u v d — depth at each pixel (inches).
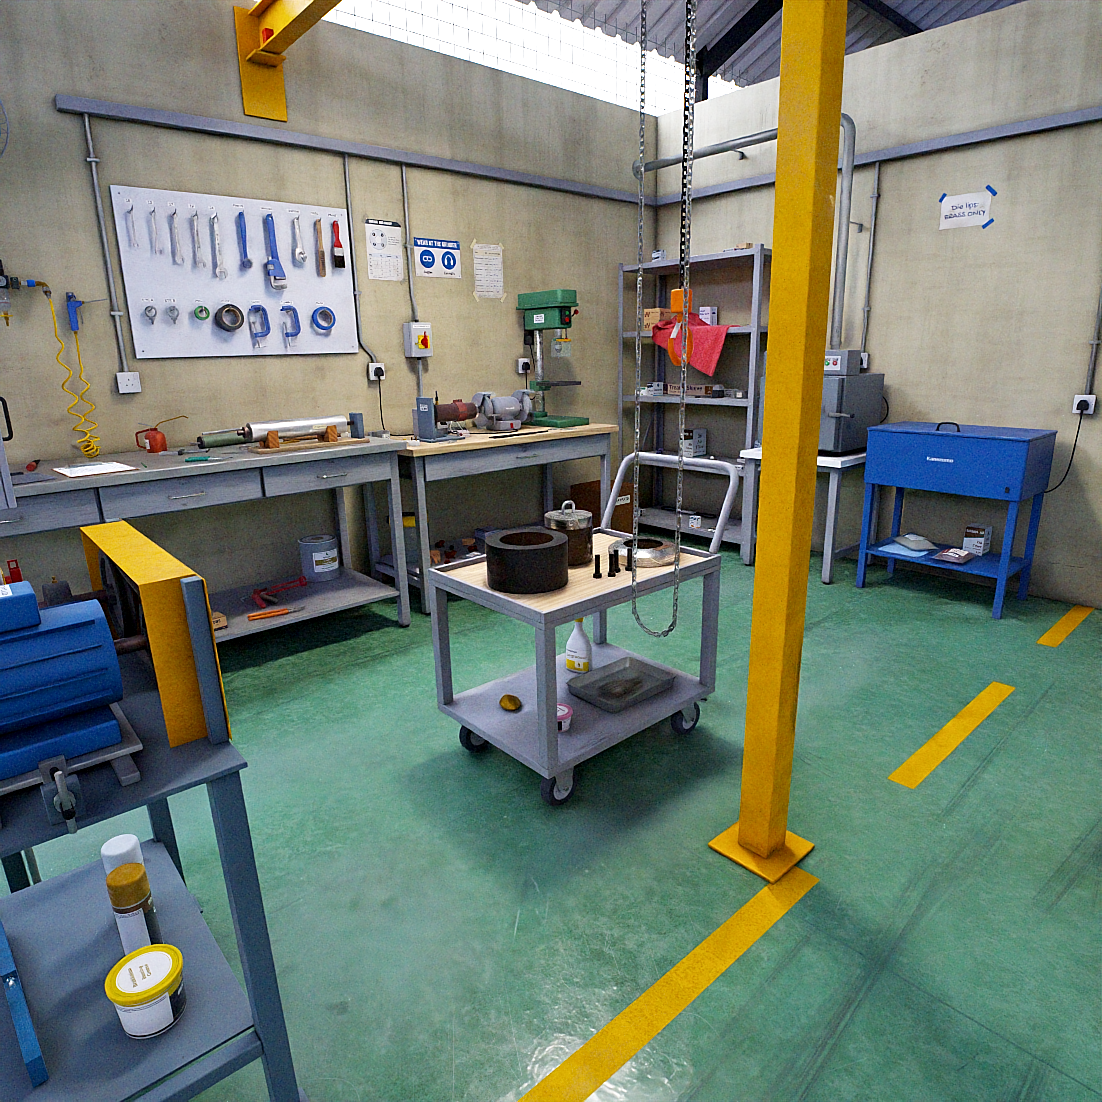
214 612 118.00
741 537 175.26
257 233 128.87
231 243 126.30
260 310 130.04
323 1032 53.75
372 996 56.89
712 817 78.41
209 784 39.11
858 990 56.22
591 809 80.37
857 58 149.12
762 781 69.32
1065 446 135.53
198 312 123.54
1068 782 82.33
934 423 148.84
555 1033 53.42
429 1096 48.81
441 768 89.08
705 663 92.48
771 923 63.39
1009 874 68.16
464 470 140.46
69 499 94.85
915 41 140.17
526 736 82.05
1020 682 107.56
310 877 70.45
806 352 57.58
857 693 105.75
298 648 127.14
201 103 119.29
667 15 183.73
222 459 109.23
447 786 85.29
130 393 121.06
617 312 194.05
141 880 48.71
